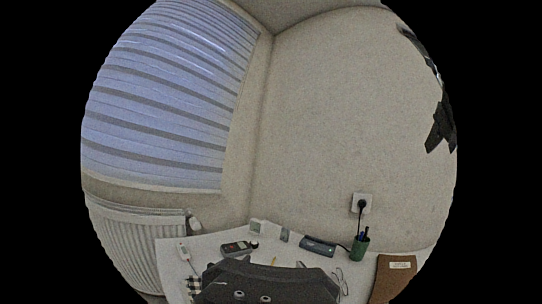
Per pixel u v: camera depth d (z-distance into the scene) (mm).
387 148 354
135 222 232
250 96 897
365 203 344
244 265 72
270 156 813
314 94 655
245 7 708
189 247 291
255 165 901
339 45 545
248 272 62
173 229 365
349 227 402
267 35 1069
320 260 311
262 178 826
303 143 658
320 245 376
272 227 604
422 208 173
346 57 513
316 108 634
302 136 670
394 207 285
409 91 255
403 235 207
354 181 439
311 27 748
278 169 746
